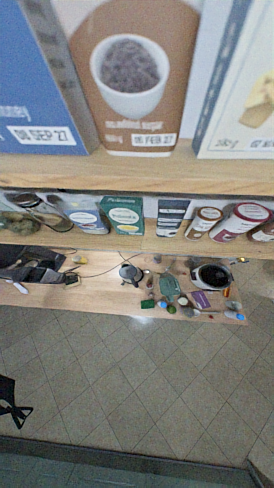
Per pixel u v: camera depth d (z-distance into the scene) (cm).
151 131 14.0
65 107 12.8
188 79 10.9
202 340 131.1
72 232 43.8
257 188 13.9
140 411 103.7
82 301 76.3
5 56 10.1
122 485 74.9
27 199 29.7
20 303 75.9
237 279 169.7
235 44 9.0
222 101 11.5
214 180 13.4
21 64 10.4
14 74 10.9
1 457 82.5
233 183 13.5
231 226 32.1
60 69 11.4
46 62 10.2
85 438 96.2
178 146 19.4
